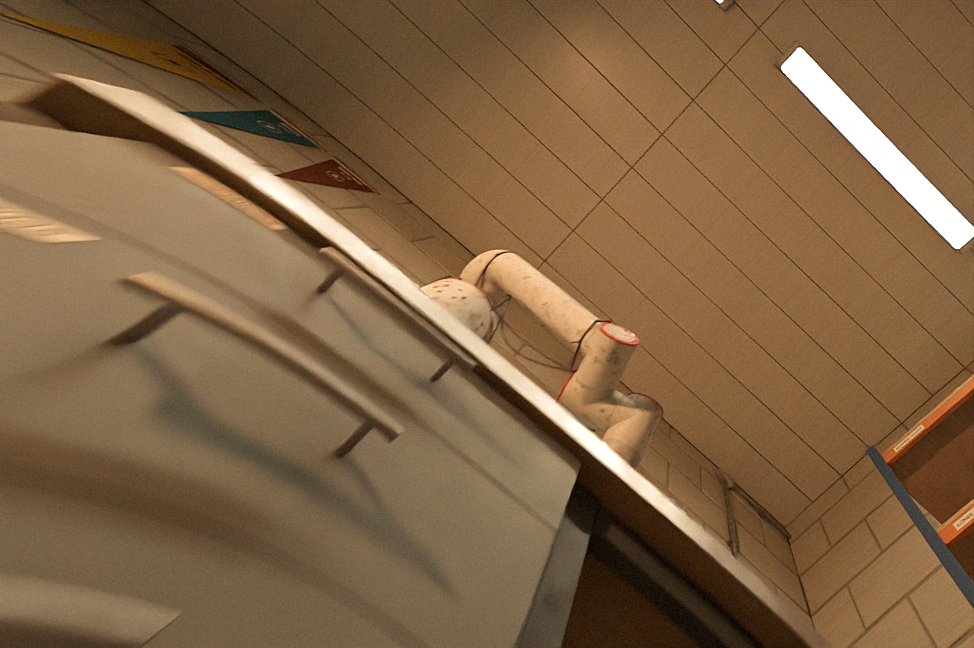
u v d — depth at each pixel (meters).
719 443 2.605
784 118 2.310
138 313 0.382
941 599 1.835
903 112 2.308
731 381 2.544
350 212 1.926
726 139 2.325
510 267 1.102
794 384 2.548
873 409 2.573
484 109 2.296
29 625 0.243
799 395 2.558
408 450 0.423
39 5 1.855
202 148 0.531
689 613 0.577
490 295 1.140
